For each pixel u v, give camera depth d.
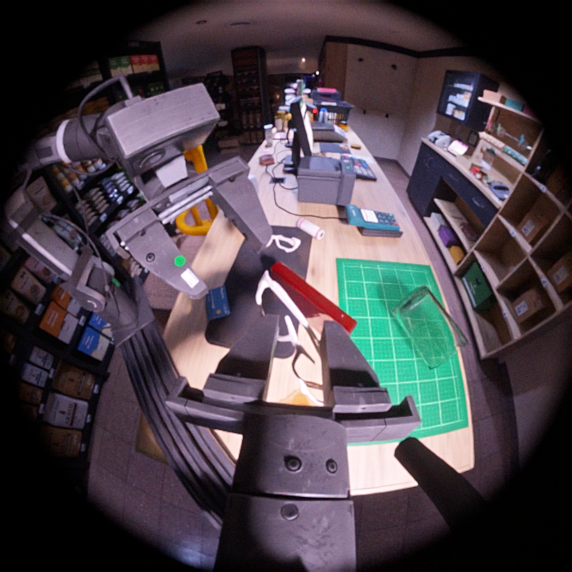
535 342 0.780
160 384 0.326
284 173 0.876
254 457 0.066
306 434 0.072
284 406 0.104
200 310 0.461
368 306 0.453
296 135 0.772
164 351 0.369
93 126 0.116
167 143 0.093
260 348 0.137
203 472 0.239
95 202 1.039
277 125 1.366
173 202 0.164
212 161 3.503
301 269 0.520
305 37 1.832
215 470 0.252
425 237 2.004
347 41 1.693
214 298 0.473
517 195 0.787
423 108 2.016
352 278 0.502
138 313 0.412
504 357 1.065
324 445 0.069
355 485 0.240
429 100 1.810
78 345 0.944
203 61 2.805
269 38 1.842
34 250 0.172
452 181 1.447
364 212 0.591
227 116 3.564
